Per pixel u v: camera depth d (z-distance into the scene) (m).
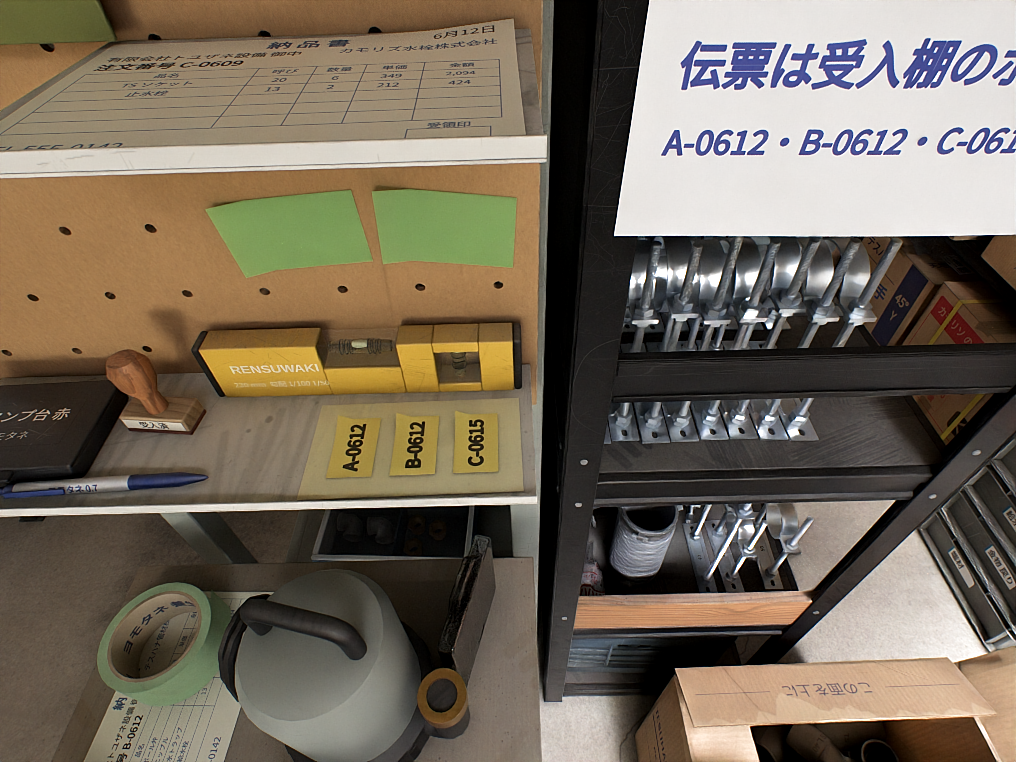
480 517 1.023
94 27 0.248
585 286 0.409
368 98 0.207
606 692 1.249
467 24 0.266
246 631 0.393
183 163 0.171
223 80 0.224
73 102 0.211
